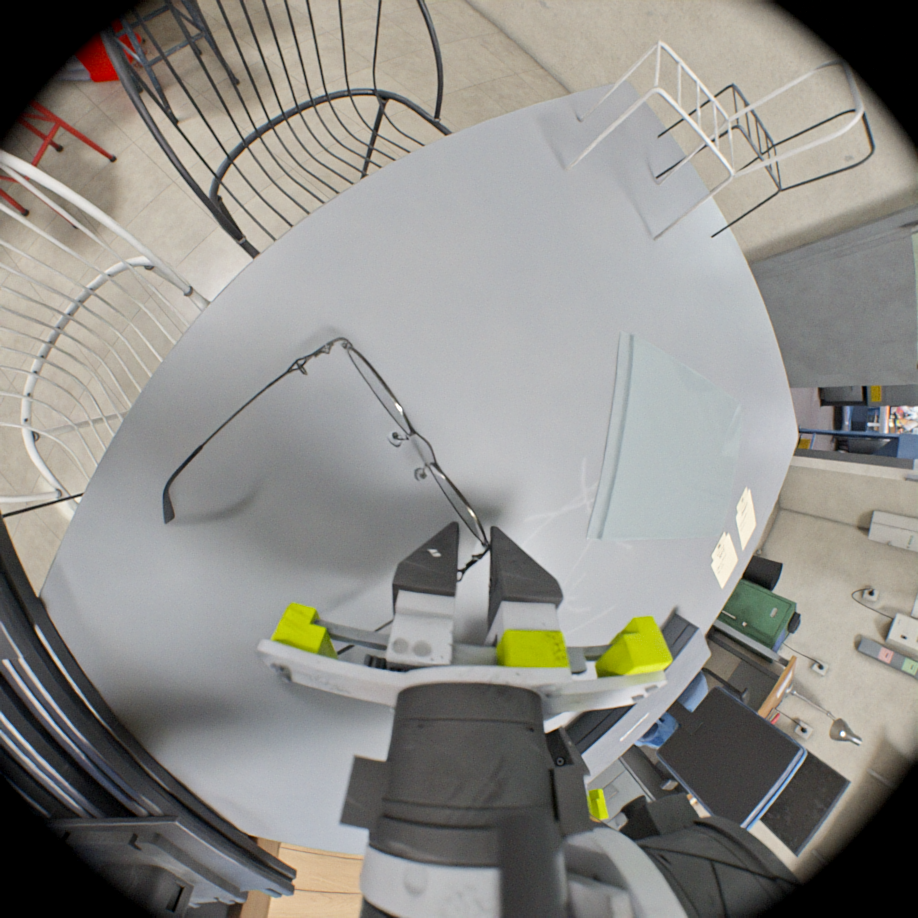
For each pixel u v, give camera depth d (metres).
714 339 0.230
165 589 0.126
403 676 0.083
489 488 0.176
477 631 0.187
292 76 0.572
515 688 0.075
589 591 0.211
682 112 0.088
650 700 0.224
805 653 1.087
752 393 0.265
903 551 0.867
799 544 1.565
